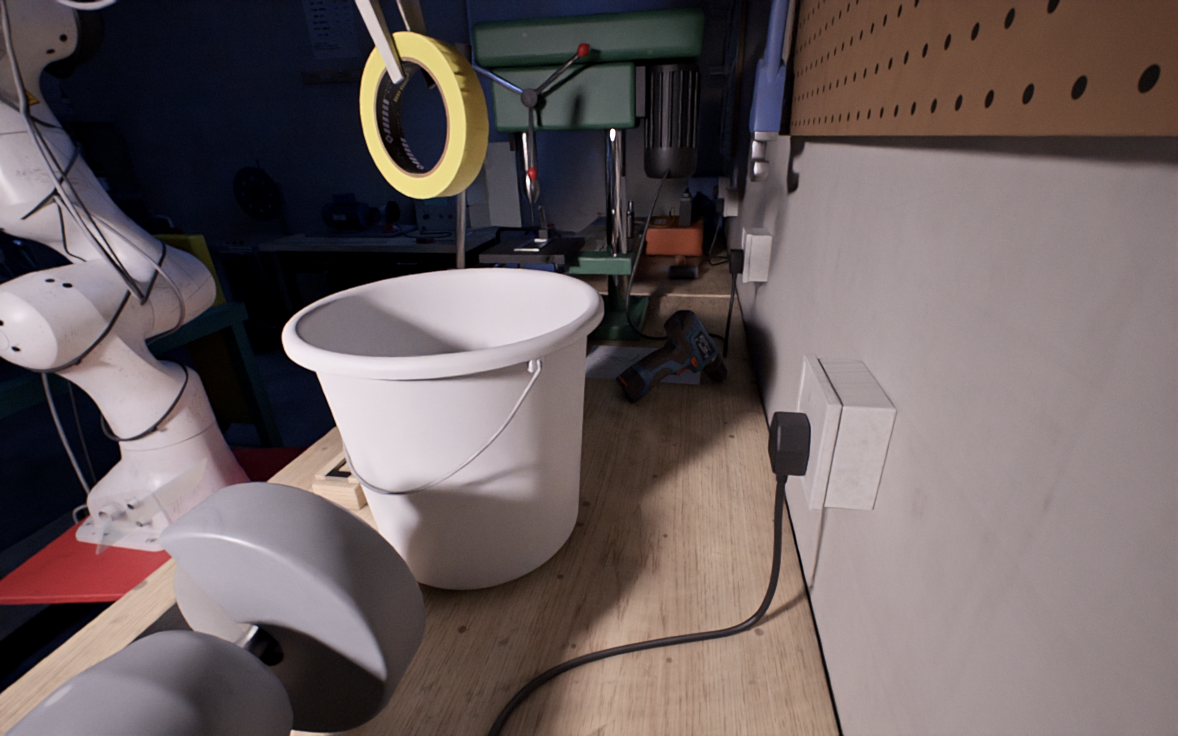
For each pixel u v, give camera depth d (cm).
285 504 32.2
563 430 49.5
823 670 44.1
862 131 34.0
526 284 62.4
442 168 37.9
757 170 61.4
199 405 73.1
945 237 27.4
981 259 23.9
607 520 61.9
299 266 288.1
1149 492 14.7
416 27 38.2
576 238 130.8
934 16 24.1
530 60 101.3
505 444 44.6
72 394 74.1
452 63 35.0
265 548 29.5
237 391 192.3
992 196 23.2
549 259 113.2
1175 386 14.1
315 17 285.8
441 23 276.5
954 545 25.0
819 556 49.1
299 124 312.4
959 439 25.0
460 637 47.8
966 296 25.0
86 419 268.7
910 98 26.5
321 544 31.1
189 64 308.9
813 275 57.1
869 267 39.0
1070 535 17.6
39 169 57.7
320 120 309.2
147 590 53.8
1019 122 17.3
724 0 251.1
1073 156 18.3
